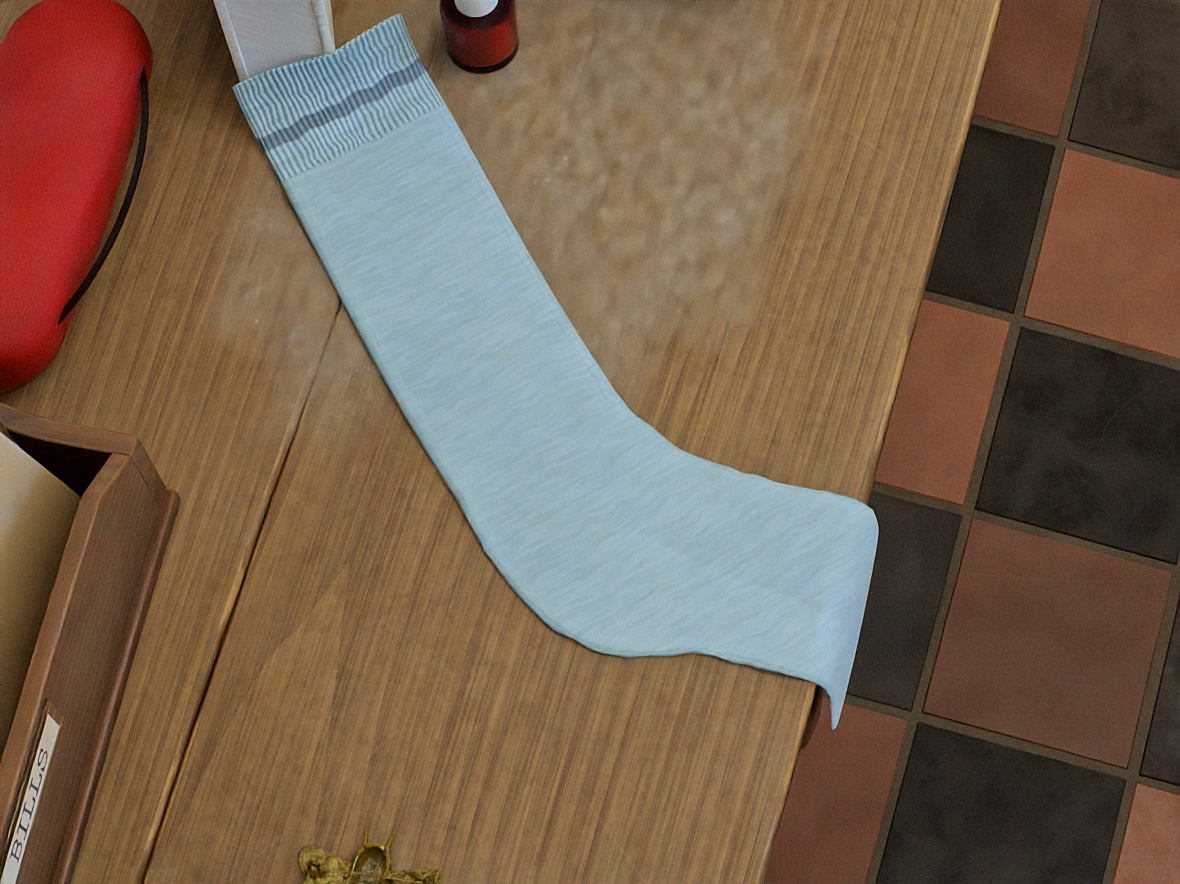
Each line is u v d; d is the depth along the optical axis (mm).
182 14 849
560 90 841
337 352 818
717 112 839
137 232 829
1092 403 1685
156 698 790
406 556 801
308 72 822
